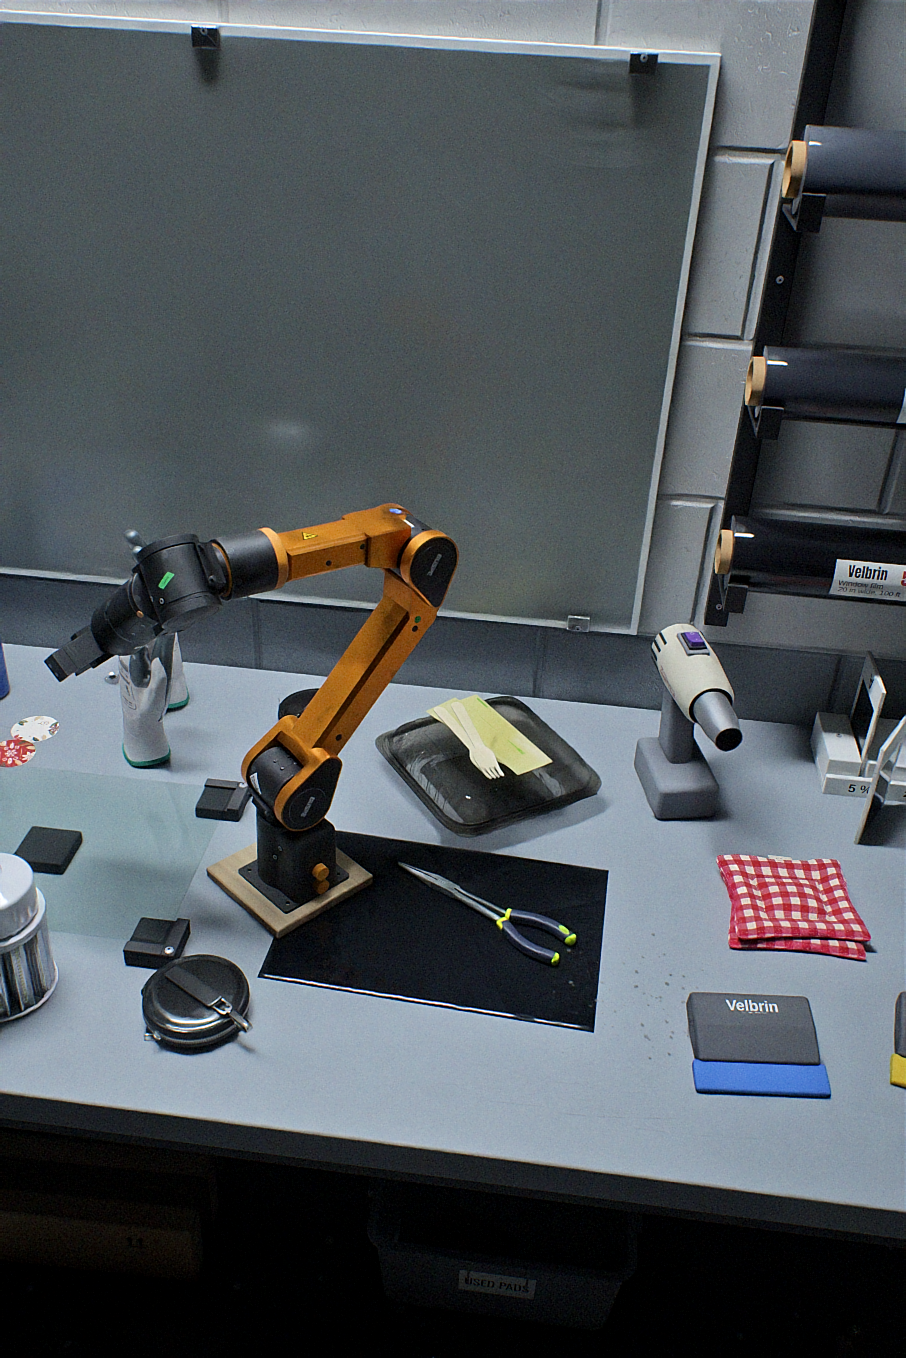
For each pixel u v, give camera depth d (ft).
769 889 4.333
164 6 4.187
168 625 3.468
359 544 3.742
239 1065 3.648
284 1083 3.599
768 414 4.244
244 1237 5.536
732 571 4.625
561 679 5.451
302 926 4.167
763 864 4.441
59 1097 3.520
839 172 3.854
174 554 3.406
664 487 4.905
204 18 4.192
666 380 4.632
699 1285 5.439
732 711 4.324
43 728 5.103
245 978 3.836
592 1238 5.598
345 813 4.712
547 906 4.311
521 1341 5.185
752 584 4.660
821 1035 3.856
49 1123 3.580
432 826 4.668
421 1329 5.209
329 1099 3.557
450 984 3.969
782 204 4.227
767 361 4.256
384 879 4.393
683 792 4.695
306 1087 3.590
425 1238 5.559
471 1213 5.614
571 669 5.416
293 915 4.151
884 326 4.468
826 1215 3.377
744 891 4.313
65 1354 5.049
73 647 3.661
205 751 5.021
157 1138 3.557
